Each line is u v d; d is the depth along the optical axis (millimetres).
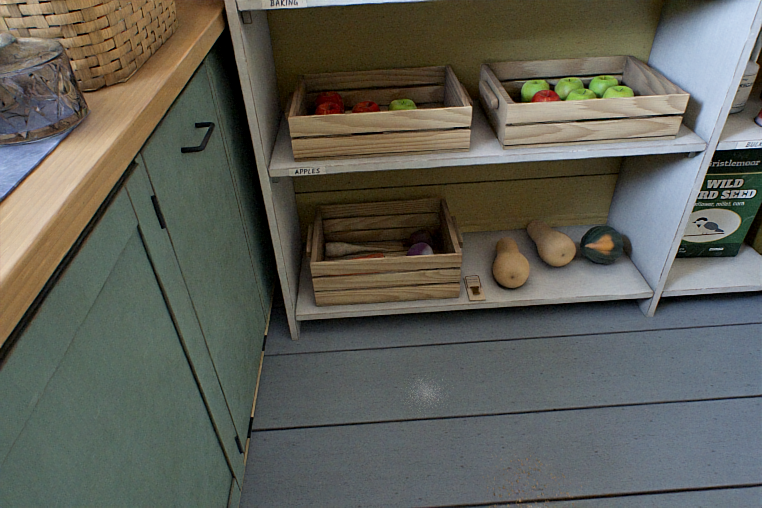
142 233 681
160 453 705
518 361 1451
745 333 1500
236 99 1262
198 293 899
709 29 1202
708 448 1221
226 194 1118
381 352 1499
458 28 1391
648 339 1496
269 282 1525
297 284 1585
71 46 630
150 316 700
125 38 693
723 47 1159
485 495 1154
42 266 413
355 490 1175
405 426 1301
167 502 717
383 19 1368
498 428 1286
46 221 427
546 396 1355
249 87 1096
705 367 1409
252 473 1217
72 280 513
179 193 838
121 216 623
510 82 1440
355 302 1509
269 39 1358
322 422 1320
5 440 408
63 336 492
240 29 1028
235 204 1189
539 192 1708
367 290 1479
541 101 1304
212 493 906
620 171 1663
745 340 1479
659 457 1208
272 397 1387
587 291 1519
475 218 1756
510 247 1576
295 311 1510
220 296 1027
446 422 1306
